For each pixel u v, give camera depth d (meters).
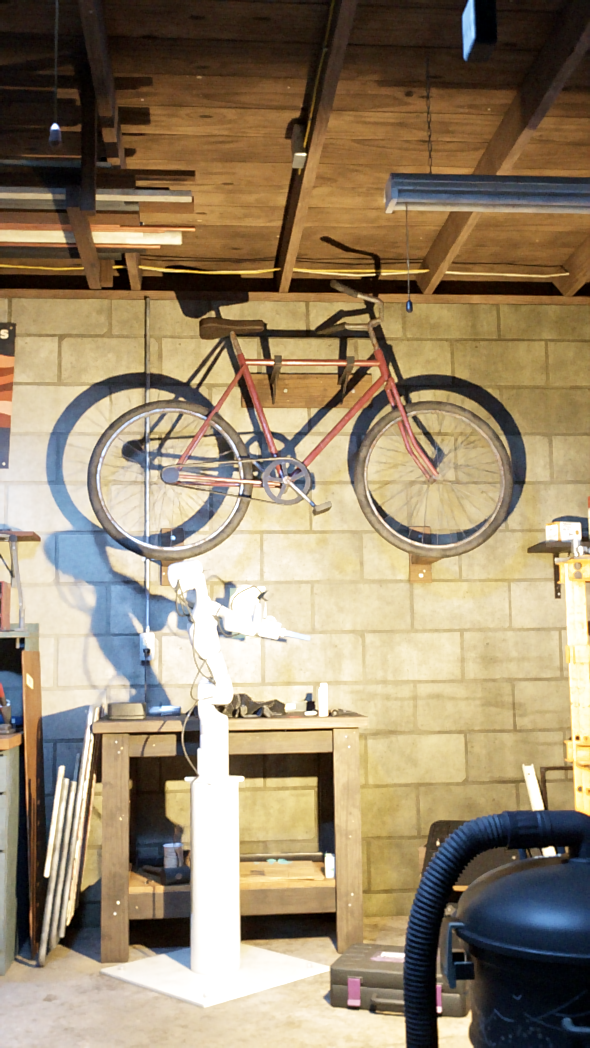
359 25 2.930
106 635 4.385
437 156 3.708
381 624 4.482
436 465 4.222
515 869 2.067
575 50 2.809
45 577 4.389
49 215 3.165
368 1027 3.043
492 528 4.200
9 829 3.703
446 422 4.615
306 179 3.540
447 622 4.506
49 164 3.031
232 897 3.585
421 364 4.637
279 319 4.608
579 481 4.636
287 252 4.180
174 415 4.517
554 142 3.620
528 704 4.493
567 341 4.707
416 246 4.522
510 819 2.049
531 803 4.333
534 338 4.699
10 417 4.454
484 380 4.652
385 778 4.404
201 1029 3.049
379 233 4.376
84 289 4.710
